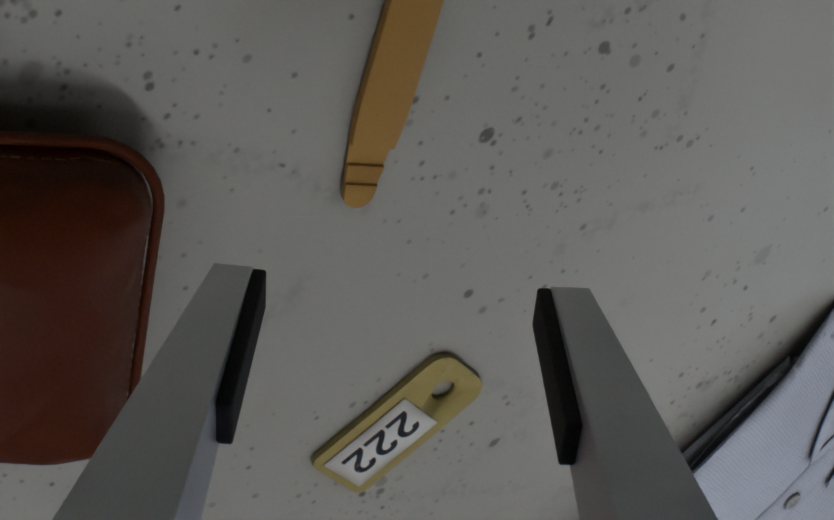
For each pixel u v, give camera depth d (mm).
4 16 222
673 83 313
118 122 243
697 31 308
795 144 351
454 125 284
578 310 135
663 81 310
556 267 323
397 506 342
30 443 229
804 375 398
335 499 327
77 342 223
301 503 322
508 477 361
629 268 339
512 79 286
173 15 238
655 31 301
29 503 277
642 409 111
